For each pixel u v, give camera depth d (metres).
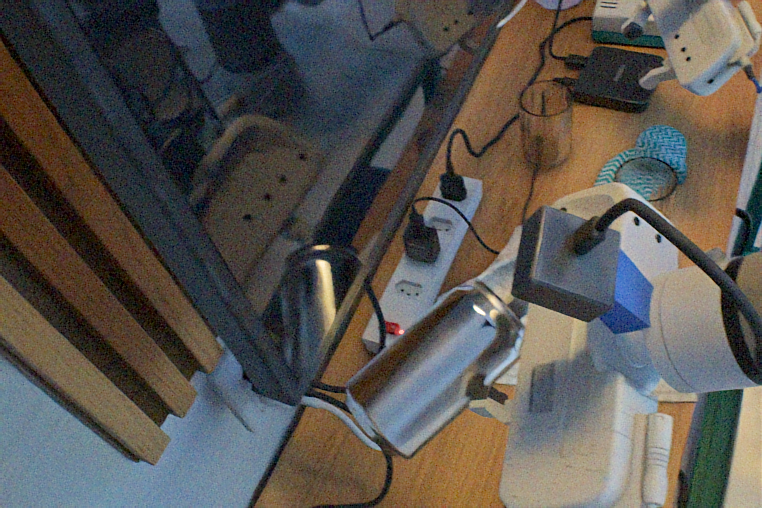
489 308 0.462
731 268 0.335
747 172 1.528
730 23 0.701
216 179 0.284
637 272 0.352
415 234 0.823
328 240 0.386
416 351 0.461
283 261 0.347
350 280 0.424
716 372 0.335
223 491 0.706
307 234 0.363
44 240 0.406
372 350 0.823
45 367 0.428
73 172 0.414
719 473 0.965
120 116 0.233
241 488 0.737
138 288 0.489
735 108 0.954
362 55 0.373
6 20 0.206
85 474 0.519
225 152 0.286
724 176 0.891
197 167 0.272
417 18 0.426
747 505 0.627
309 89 0.333
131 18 0.226
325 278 0.393
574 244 0.330
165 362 0.532
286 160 0.328
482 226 0.911
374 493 0.731
